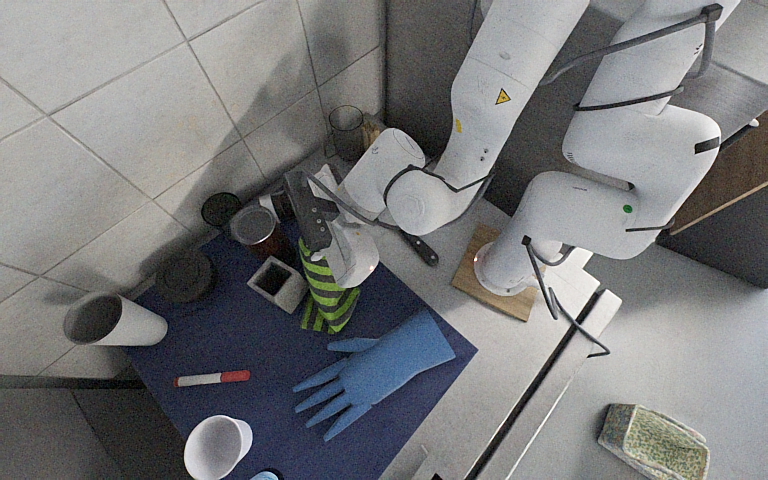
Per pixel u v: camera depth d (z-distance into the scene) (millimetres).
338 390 598
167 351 643
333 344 629
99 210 537
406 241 749
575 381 1506
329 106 790
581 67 518
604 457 1383
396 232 758
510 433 595
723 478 1357
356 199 457
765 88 392
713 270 1743
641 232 412
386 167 416
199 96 539
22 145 412
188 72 503
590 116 386
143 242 643
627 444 1397
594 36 478
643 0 458
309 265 586
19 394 585
